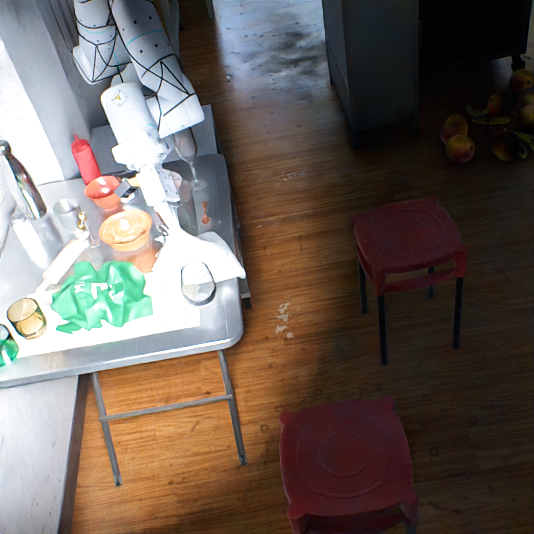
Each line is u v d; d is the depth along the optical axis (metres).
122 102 1.564
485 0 3.228
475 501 1.913
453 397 2.171
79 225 1.761
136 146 1.537
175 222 1.578
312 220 2.925
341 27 2.916
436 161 3.092
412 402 2.182
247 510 2.001
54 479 2.007
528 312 2.374
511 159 2.973
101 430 2.294
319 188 3.082
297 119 3.543
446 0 3.210
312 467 1.554
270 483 2.053
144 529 2.009
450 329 2.373
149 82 1.666
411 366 2.285
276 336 2.477
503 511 1.880
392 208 2.177
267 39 4.297
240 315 1.561
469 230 2.725
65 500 2.041
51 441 2.037
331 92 3.690
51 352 1.568
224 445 2.175
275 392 2.295
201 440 2.203
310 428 1.630
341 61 3.126
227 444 2.176
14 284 1.767
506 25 3.327
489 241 2.661
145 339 1.551
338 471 1.537
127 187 1.594
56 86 2.251
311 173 3.176
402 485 1.488
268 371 2.365
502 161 3.015
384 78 3.020
